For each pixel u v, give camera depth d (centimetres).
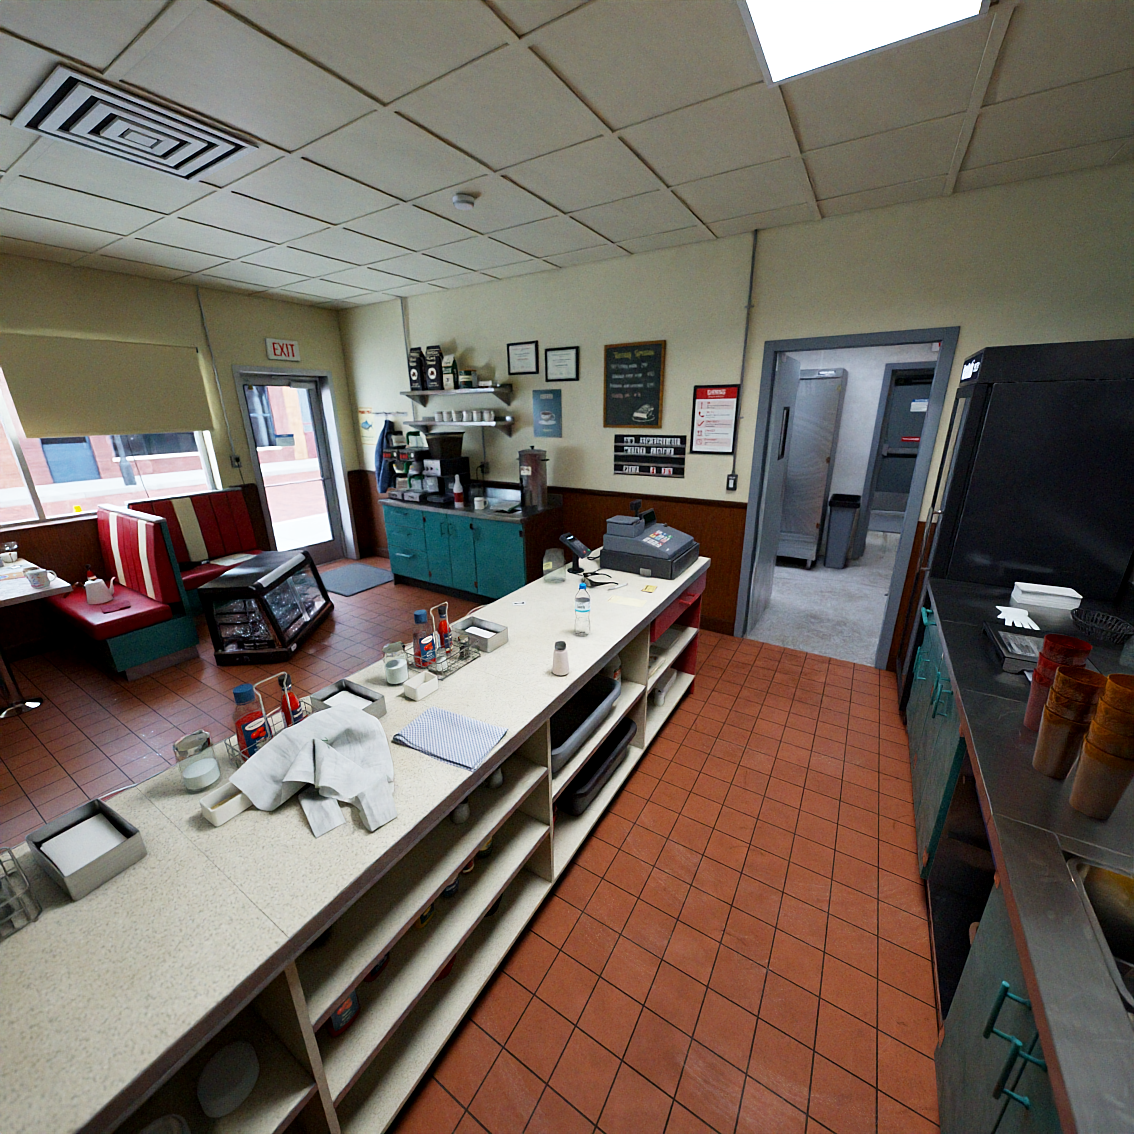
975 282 256.6
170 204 252.7
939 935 150.3
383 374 511.7
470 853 125.4
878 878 185.3
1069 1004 69.9
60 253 327.3
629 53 149.2
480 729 129.4
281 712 126.4
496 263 362.9
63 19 133.5
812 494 499.9
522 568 398.9
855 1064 133.2
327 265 362.3
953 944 147.7
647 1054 135.8
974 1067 98.8
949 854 161.5
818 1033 139.9
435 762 119.5
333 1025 106.8
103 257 334.3
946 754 163.7
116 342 373.7
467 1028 142.0
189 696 310.2
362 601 460.8
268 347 466.8
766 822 210.8
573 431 409.2
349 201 252.0
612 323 366.3
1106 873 90.4
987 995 98.8
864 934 165.8
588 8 131.1
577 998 148.9
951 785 156.6
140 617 326.2
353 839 98.4
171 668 344.5
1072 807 103.8
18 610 355.2
